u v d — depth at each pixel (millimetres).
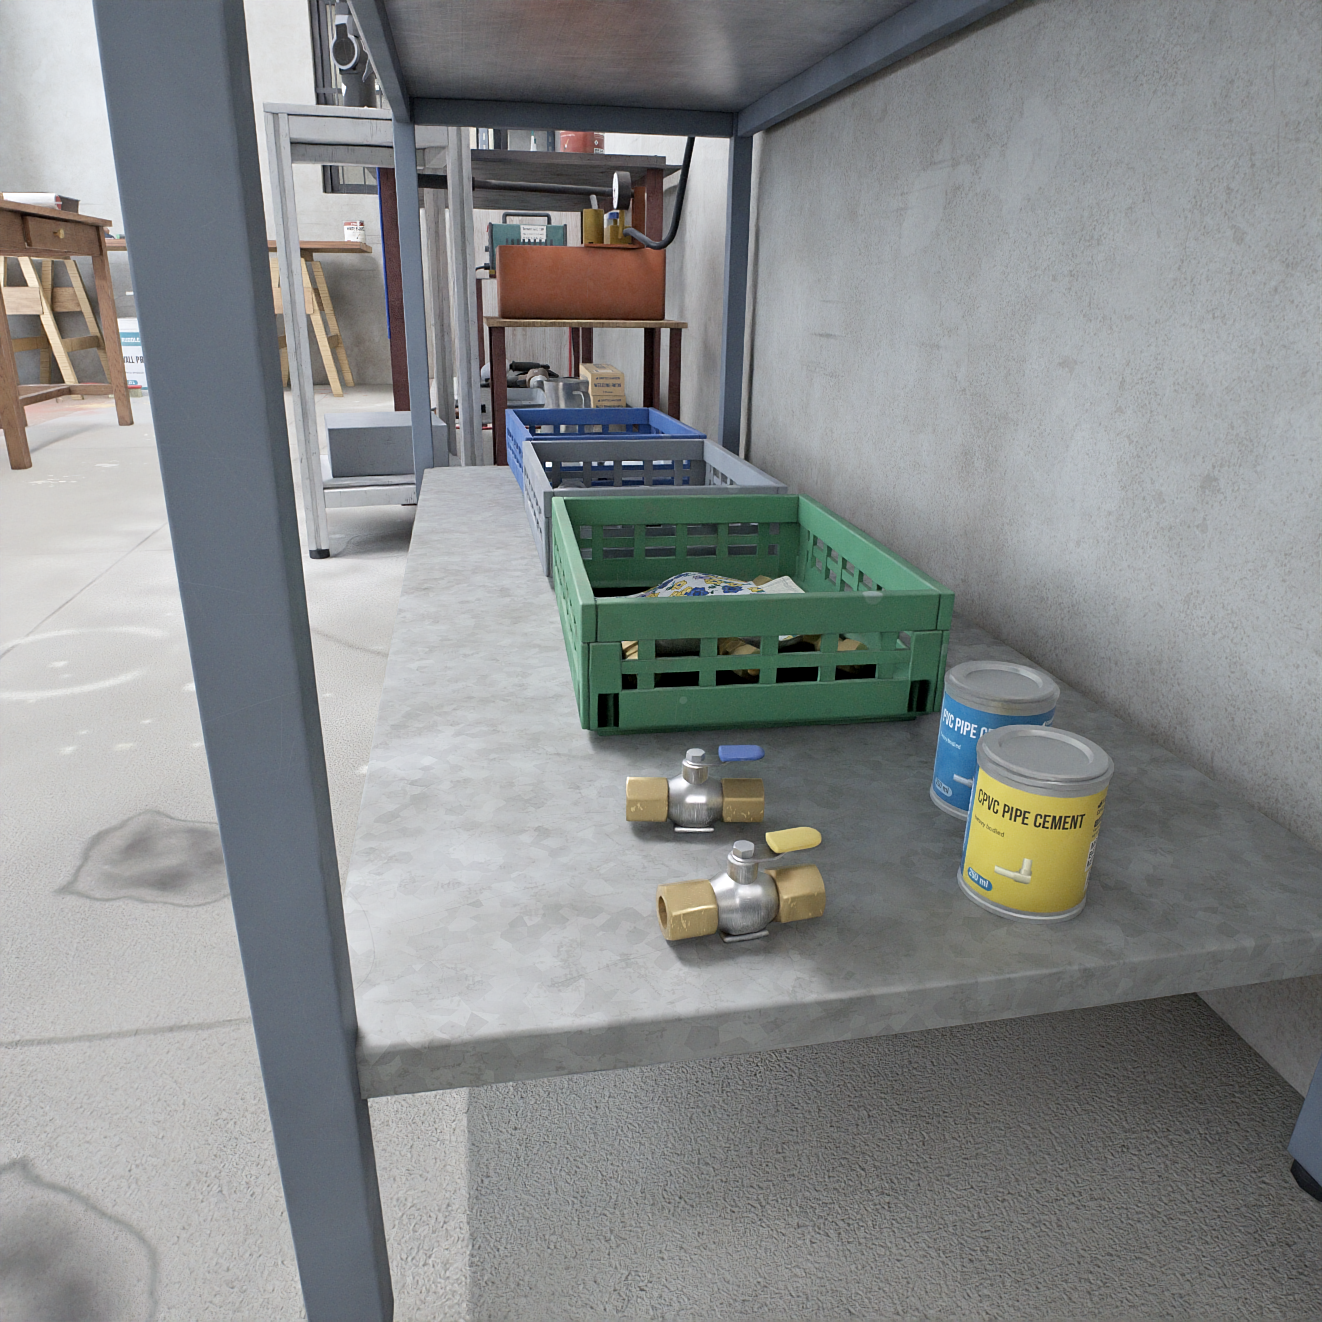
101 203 5000
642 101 1624
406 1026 444
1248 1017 714
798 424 1636
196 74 276
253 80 4933
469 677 845
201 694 341
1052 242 905
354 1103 419
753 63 1339
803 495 1062
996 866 525
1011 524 1005
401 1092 441
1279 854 593
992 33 981
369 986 469
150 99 276
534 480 1189
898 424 1256
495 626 974
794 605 708
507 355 4350
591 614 688
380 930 510
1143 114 772
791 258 1624
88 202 4987
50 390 3583
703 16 1113
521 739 731
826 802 648
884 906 538
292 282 1785
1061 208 888
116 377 3759
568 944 502
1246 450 691
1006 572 1019
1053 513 930
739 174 1737
